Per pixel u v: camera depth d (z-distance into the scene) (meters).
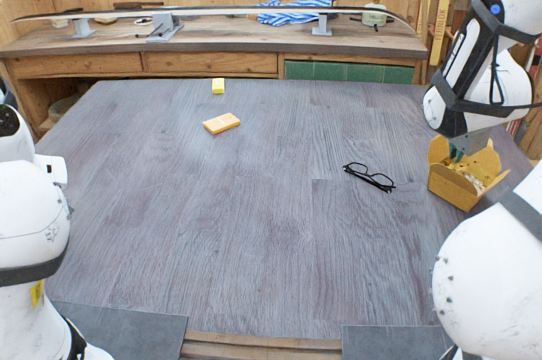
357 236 0.763
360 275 0.686
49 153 1.021
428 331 0.543
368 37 1.429
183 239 0.763
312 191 0.876
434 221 0.790
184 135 1.076
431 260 0.707
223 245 0.750
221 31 1.503
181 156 0.994
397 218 0.801
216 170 0.943
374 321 0.609
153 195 0.871
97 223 0.799
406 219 0.798
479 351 0.205
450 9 1.694
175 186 0.896
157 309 0.633
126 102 1.255
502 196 0.227
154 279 0.683
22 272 0.264
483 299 0.195
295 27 1.531
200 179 0.916
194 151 1.011
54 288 0.661
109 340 0.537
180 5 1.839
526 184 0.219
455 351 0.329
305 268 0.702
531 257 0.186
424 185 0.886
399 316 0.615
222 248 0.744
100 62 1.526
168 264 0.712
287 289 0.666
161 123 1.134
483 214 0.232
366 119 1.135
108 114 1.192
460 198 0.800
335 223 0.793
